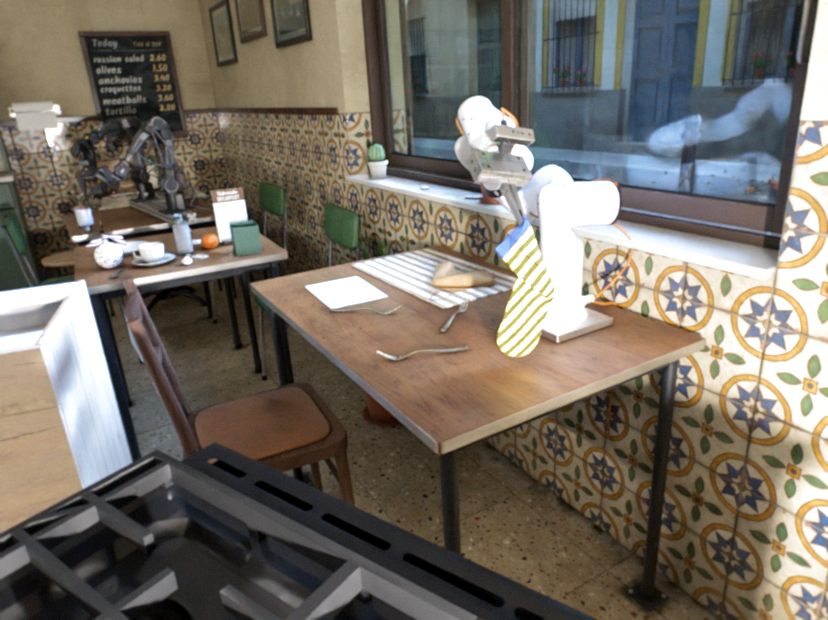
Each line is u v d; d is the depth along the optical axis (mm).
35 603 490
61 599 500
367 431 2403
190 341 3399
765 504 1313
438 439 982
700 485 1454
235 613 433
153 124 2731
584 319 1381
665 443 1392
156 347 1585
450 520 1087
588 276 1622
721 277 1282
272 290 1780
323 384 2811
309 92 3013
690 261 1299
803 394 1186
